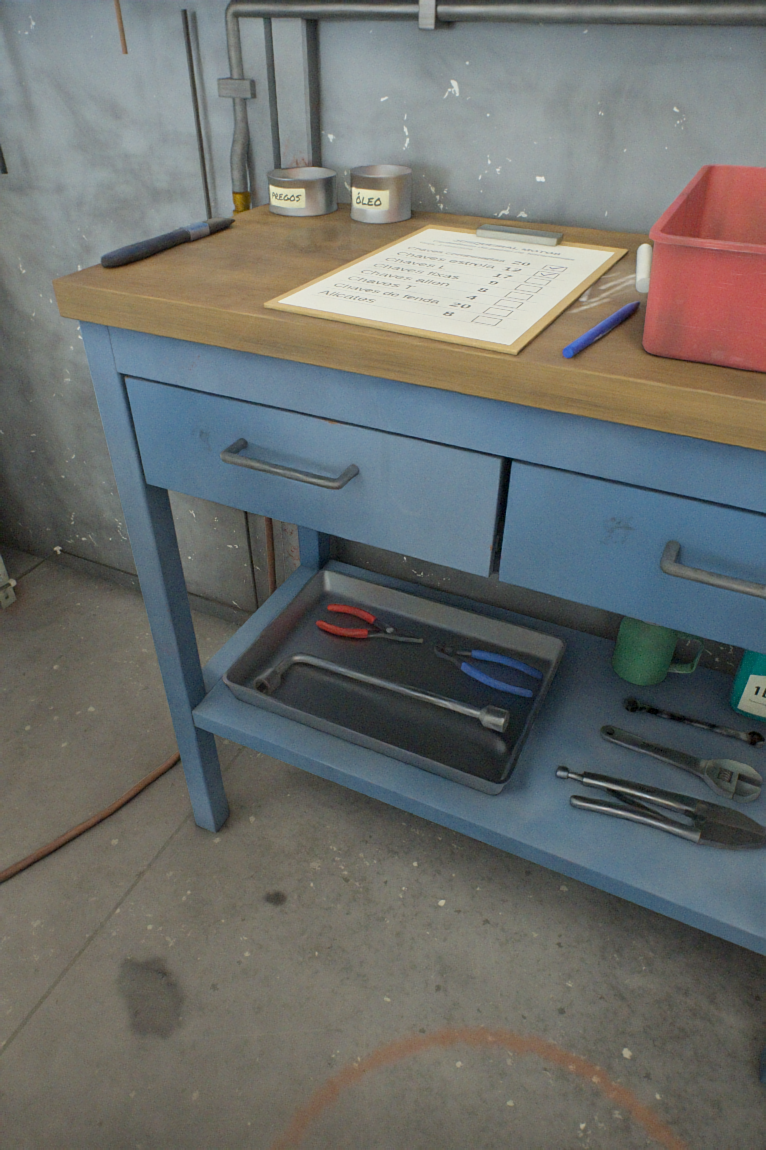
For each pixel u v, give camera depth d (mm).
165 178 1119
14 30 1096
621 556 626
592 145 861
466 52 865
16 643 1575
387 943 1076
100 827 1226
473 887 1144
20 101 1156
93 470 1554
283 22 906
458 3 814
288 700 1064
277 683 1062
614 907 1119
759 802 932
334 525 746
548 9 781
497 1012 1003
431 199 970
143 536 883
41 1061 956
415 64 894
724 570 593
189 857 1183
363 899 1129
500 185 925
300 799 1269
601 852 877
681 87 797
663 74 798
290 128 971
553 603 1230
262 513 780
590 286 698
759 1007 1008
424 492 677
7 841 1205
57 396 1480
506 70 858
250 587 1538
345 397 655
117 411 789
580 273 723
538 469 616
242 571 1522
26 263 1328
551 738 1012
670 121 817
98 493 1587
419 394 622
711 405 518
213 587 1590
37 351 1436
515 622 1200
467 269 733
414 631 1181
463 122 906
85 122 1127
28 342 1433
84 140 1144
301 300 657
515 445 610
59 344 1400
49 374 1456
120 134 1112
